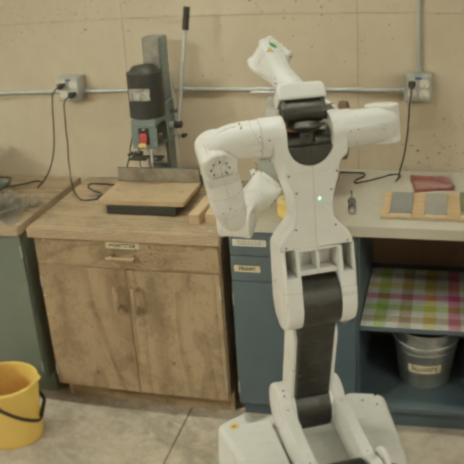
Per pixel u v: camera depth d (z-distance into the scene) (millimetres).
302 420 2320
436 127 2990
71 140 3388
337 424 2339
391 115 2055
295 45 3000
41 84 3319
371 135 2031
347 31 2931
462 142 2987
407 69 2932
